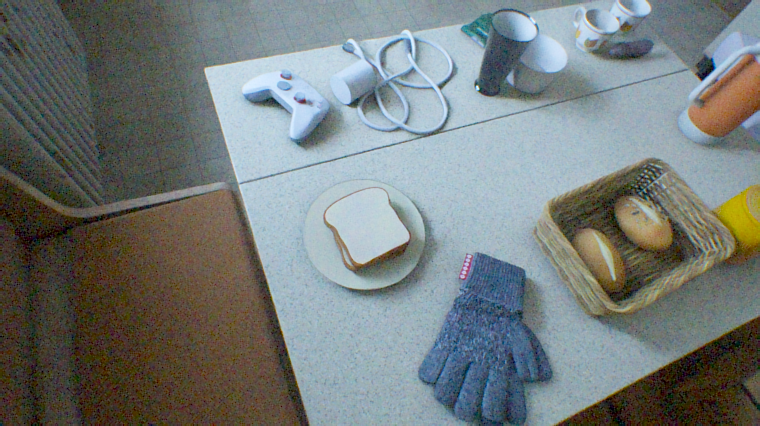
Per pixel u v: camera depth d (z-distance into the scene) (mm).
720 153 876
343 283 617
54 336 842
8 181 763
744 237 678
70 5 1840
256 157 718
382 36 2019
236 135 734
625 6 1020
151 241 919
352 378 571
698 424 850
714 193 821
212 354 827
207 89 1721
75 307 836
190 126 1624
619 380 619
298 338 586
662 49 1022
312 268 637
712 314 693
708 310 695
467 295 622
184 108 1660
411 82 853
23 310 833
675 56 1015
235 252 933
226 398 794
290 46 1903
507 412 569
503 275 641
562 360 622
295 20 1989
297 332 590
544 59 906
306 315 602
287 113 772
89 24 1802
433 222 704
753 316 701
